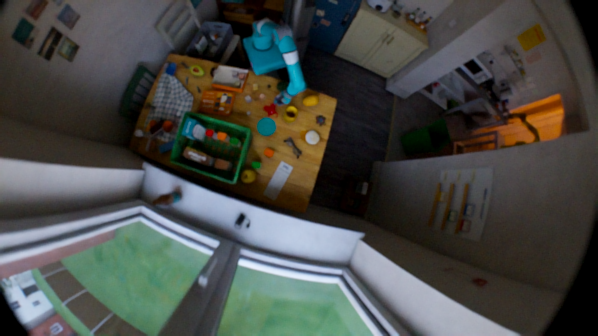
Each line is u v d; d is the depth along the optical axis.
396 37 1.374
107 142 0.910
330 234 0.848
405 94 2.001
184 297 0.300
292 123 1.140
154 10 0.871
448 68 1.257
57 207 0.246
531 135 1.184
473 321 0.129
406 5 1.218
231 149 1.079
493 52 0.982
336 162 1.906
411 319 0.315
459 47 0.964
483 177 0.605
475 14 0.638
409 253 0.700
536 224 0.196
